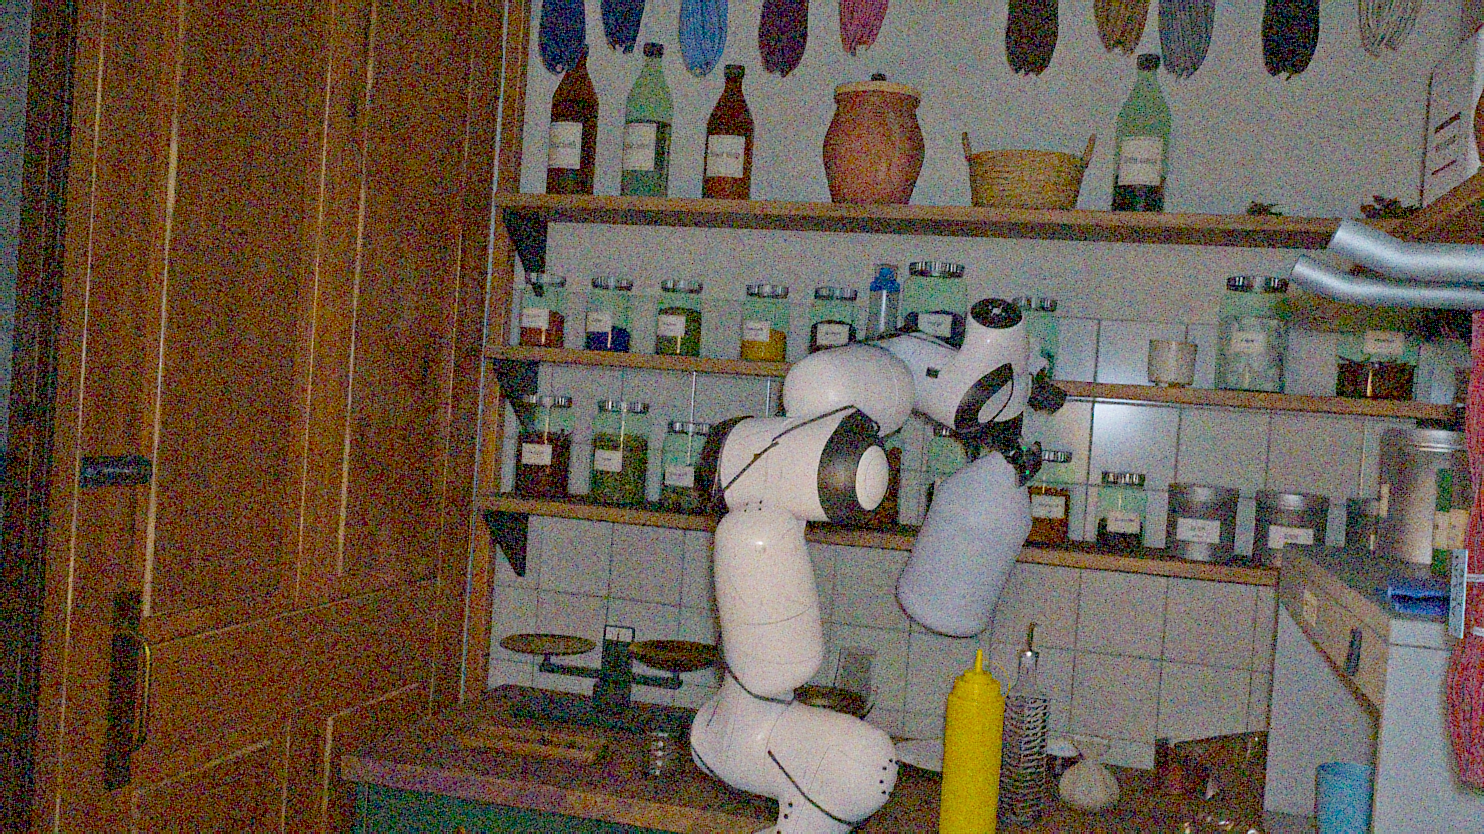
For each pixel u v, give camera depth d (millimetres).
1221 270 2345
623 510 2395
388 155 2290
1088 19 2403
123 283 1695
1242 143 2336
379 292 2294
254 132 1935
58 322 2983
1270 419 2325
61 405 1647
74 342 1642
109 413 1688
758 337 2406
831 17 2525
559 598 2672
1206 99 2351
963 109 2461
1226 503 2193
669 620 2612
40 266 2943
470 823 2074
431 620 2549
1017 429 1909
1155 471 2375
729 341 2579
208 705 1920
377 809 2116
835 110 2524
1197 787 2181
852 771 1424
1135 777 2297
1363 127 2285
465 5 2530
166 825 1857
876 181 2313
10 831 2972
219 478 1915
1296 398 2102
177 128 1779
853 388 1485
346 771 2107
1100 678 2401
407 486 2434
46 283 2959
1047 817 2036
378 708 2391
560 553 2671
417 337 2430
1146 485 2379
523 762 2136
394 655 2423
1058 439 2419
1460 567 773
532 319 2496
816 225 2437
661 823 1972
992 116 2448
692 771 2151
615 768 2138
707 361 2353
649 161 2459
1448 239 1344
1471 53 1454
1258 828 1774
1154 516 2376
